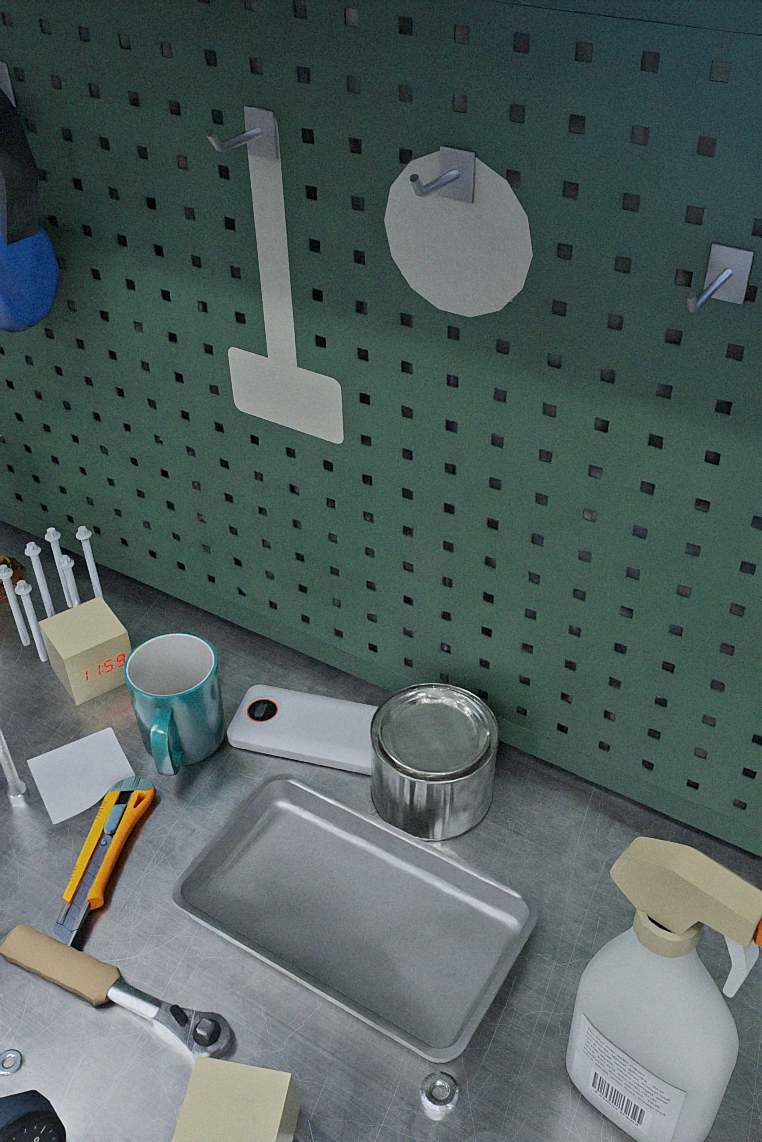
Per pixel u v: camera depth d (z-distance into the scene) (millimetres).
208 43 740
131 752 1019
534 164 663
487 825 949
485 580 887
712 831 911
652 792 923
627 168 633
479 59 645
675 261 649
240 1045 807
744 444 693
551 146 651
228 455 973
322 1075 789
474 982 836
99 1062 800
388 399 833
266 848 931
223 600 1106
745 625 772
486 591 893
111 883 913
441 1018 815
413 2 647
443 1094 778
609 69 608
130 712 1057
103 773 1000
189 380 944
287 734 1008
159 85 782
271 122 745
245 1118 703
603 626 846
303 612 1045
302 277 810
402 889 898
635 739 898
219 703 993
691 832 940
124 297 928
